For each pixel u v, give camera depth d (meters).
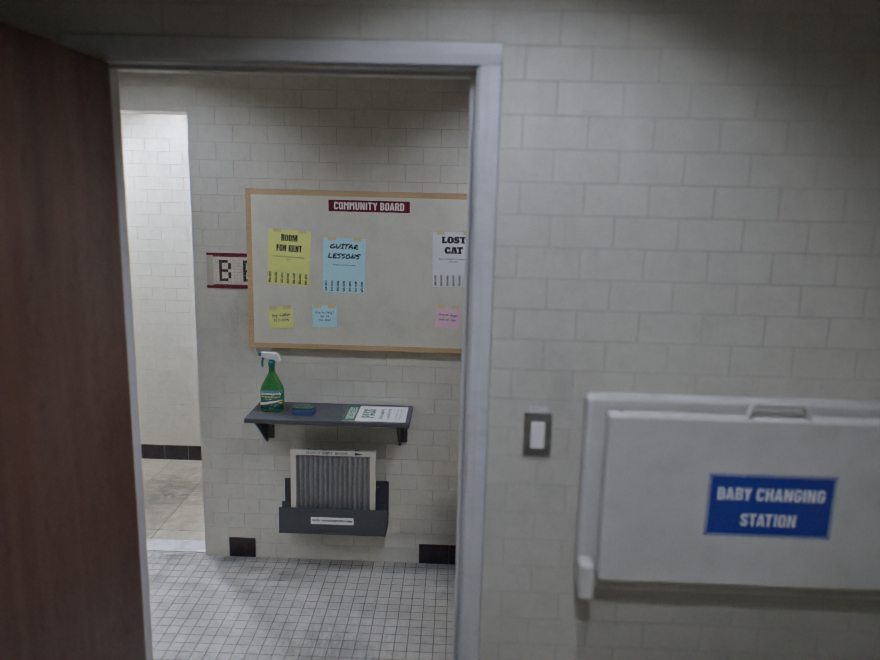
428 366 3.249
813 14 1.571
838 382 1.729
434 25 1.599
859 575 1.714
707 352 1.725
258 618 2.971
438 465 3.340
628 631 1.875
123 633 1.795
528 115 1.630
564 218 1.673
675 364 1.733
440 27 1.599
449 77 1.684
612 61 1.602
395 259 3.140
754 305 1.699
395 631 2.907
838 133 1.618
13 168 1.278
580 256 1.689
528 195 1.665
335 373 3.268
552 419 1.769
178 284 4.413
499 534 1.833
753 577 1.724
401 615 3.016
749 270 1.683
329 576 3.301
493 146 1.646
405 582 3.267
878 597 1.788
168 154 4.261
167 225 4.344
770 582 1.725
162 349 4.497
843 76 1.594
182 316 4.451
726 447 1.661
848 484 1.669
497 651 1.899
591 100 1.620
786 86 1.601
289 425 3.324
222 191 3.123
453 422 3.297
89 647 1.612
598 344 1.729
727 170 1.641
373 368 3.258
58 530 1.463
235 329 3.242
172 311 4.447
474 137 1.664
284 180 3.106
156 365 4.519
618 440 1.665
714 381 1.738
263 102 3.045
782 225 1.661
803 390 1.736
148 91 3.050
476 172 1.663
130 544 1.825
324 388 3.284
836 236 1.662
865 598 1.791
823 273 1.679
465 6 1.589
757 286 1.690
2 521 1.268
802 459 1.661
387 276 3.156
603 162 1.645
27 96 1.318
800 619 1.854
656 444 1.664
